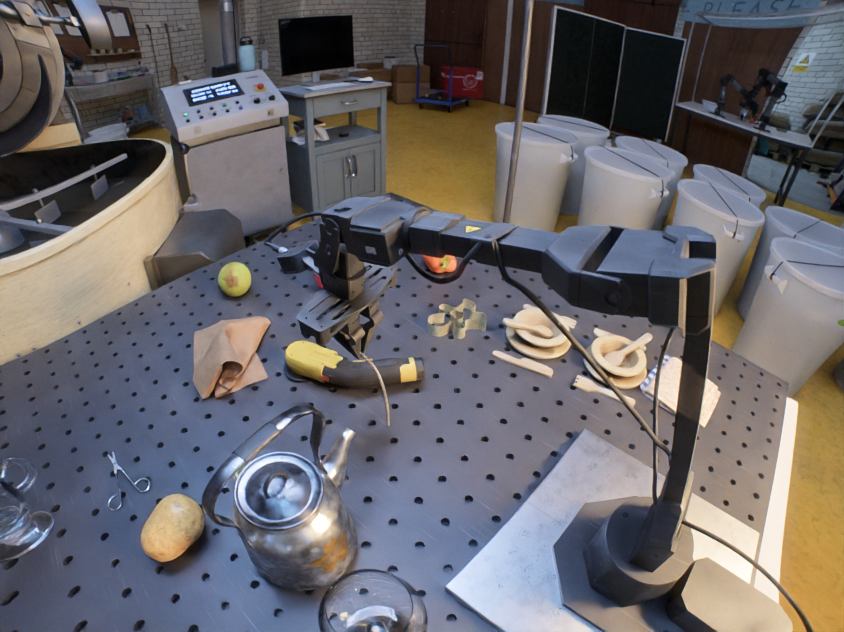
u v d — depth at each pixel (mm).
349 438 517
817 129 5957
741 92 3429
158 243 1165
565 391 770
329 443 664
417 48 7329
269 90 2224
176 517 464
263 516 405
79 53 4768
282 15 5897
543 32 5605
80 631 406
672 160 2523
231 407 705
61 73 1468
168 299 941
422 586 490
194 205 1351
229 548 505
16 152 1449
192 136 1946
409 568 510
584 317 948
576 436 690
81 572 443
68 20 1328
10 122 1396
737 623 374
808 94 6599
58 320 847
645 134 4961
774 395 754
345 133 2633
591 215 2437
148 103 5802
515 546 522
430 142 4575
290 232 1210
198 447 636
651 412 739
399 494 600
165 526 453
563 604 448
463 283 1033
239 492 423
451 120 5509
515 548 520
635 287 279
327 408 720
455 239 381
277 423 399
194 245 1173
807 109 6042
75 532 481
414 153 4225
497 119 5741
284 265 562
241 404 713
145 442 624
